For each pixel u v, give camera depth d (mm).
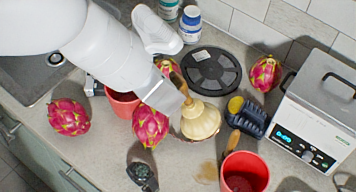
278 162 857
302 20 911
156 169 821
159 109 499
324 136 749
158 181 804
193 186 804
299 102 730
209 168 833
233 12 1040
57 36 295
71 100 822
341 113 712
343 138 716
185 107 648
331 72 737
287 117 784
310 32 919
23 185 1670
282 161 859
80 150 832
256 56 1061
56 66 1294
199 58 1020
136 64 421
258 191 751
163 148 855
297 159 866
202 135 667
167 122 819
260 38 1042
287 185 822
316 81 758
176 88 520
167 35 430
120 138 861
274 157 864
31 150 1206
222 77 988
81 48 361
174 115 913
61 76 952
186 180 811
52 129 858
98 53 368
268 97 973
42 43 294
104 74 405
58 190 1436
